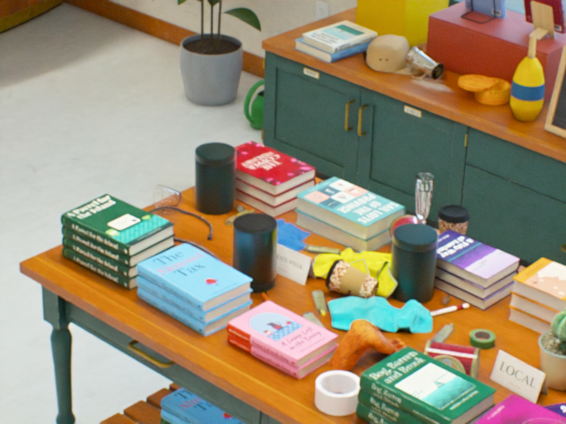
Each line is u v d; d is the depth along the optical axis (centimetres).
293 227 396.6
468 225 536.0
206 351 344.1
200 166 397.8
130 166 600.2
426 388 312.5
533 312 354.1
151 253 369.1
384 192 559.4
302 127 579.2
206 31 700.8
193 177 593.1
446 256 368.2
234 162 399.4
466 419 307.7
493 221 527.3
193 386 353.7
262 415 339.5
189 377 353.6
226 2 685.1
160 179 590.7
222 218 401.6
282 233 392.5
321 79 562.8
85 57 701.3
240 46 656.4
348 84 554.0
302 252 386.4
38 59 697.9
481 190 526.5
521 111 511.9
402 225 365.5
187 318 351.8
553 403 329.0
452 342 350.3
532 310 354.3
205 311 347.4
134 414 416.6
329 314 359.9
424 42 577.9
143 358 364.1
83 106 651.2
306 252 386.4
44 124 633.7
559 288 350.5
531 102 509.4
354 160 564.7
